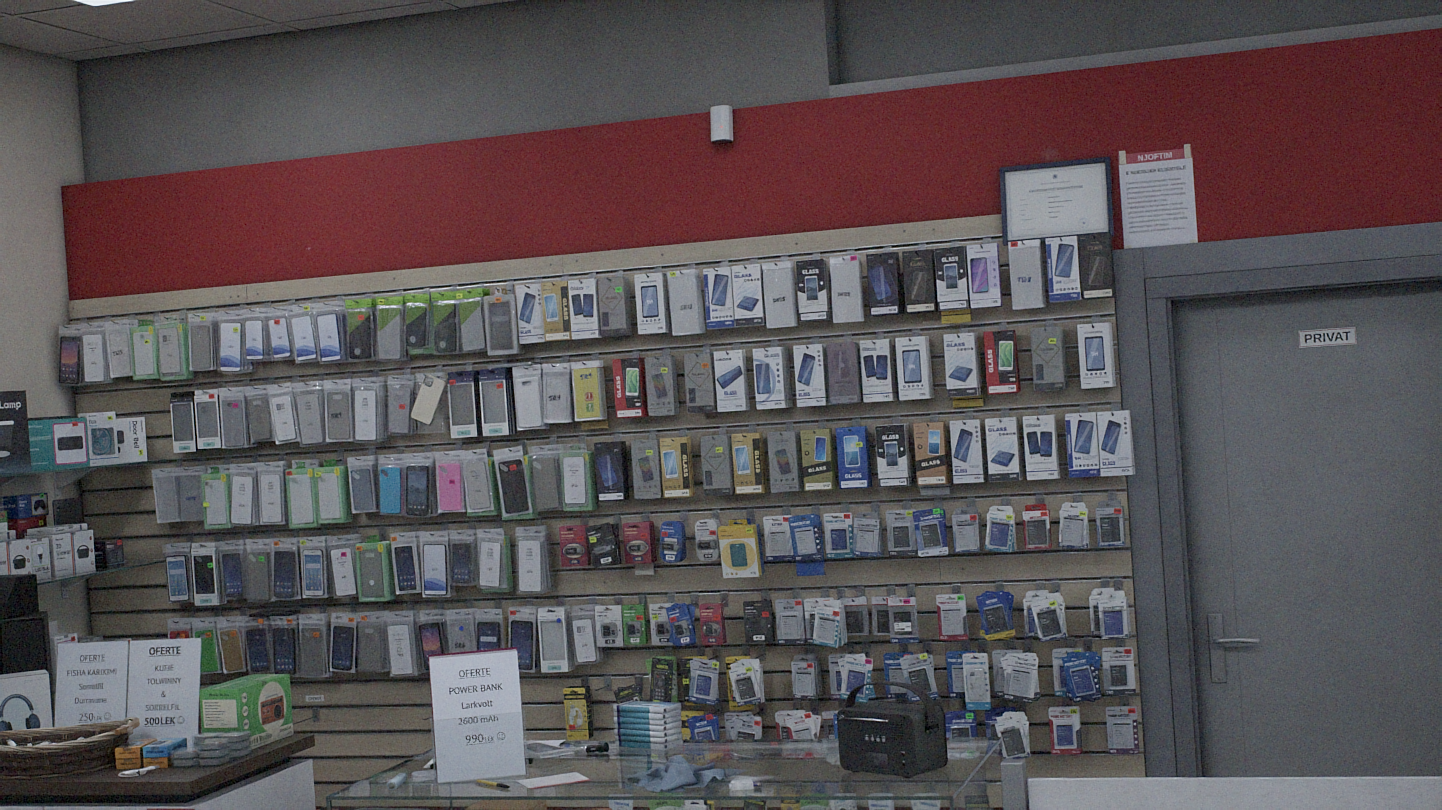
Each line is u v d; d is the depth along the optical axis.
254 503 6.403
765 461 5.937
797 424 5.902
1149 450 5.596
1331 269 5.422
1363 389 5.513
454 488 6.164
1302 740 5.594
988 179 5.720
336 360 6.285
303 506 6.325
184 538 6.574
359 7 6.258
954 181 5.752
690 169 6.002
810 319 5.794
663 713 4.798
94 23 6.228
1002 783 4.309
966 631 5.665
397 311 6.198
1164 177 5.564
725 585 5.989
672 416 6.025
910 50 6.083
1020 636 5.714
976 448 5.653
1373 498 5.514
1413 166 5.359
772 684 5.953
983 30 6.011
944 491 5.709
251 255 6.484
